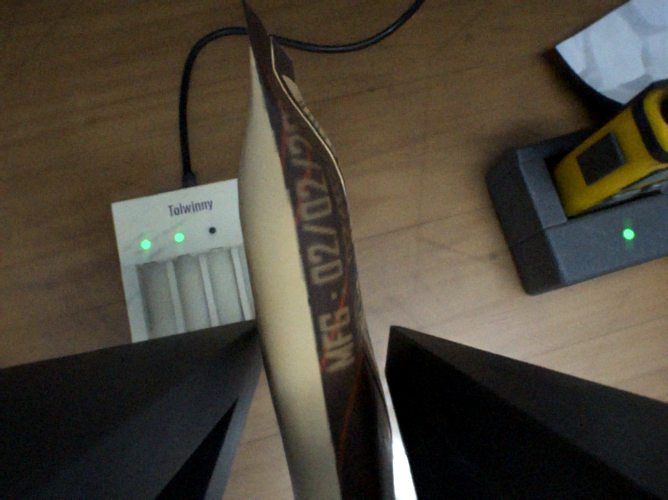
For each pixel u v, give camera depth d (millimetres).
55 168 354
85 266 342
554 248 313
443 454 73
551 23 413
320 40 392
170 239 322
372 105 384
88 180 354
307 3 398
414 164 377
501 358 70
